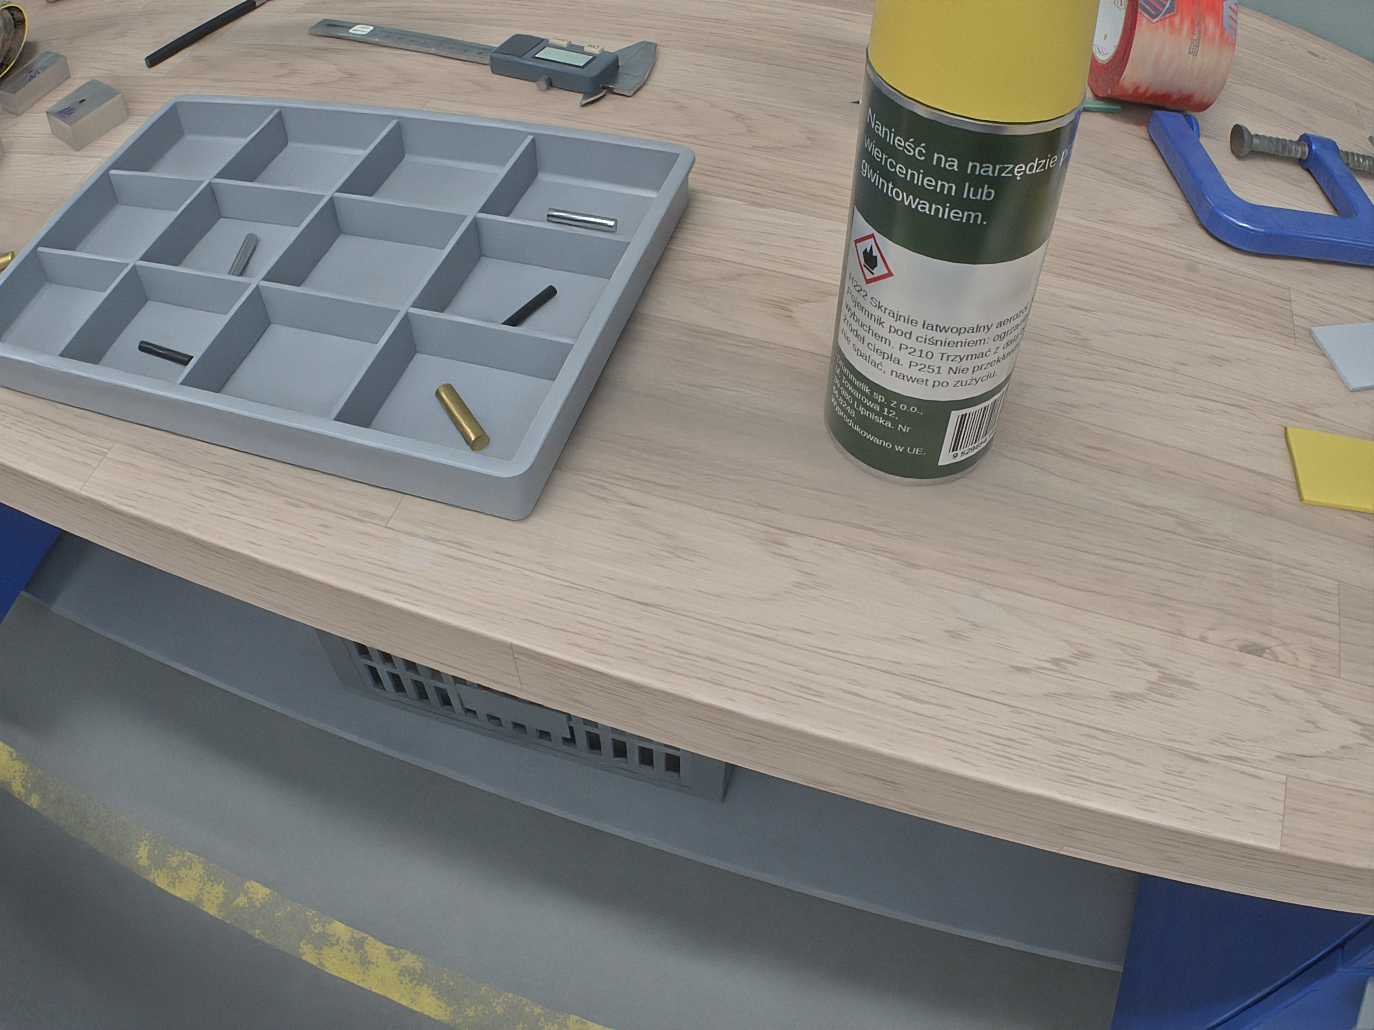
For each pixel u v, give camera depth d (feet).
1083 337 1.495
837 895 3.235
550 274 1.543
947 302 1.099
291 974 3.637
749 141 1.782
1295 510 1.304
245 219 1.642
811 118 1.832
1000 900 3.210
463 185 1.684
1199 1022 2.042
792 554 1.260
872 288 1.140
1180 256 1.623
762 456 1.351
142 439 1.369
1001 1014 3.581
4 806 3.950
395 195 1.671
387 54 2.002
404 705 3.548
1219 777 1.077
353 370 1.425
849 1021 3.587
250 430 1.303
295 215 1.606
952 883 3.250
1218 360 1.475
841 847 3.332
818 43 2.010
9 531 3.430
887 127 0.995
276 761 4.184
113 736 4.212
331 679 3.683
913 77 0.934
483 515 1.292
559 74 1.866
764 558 1.256
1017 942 3.124
